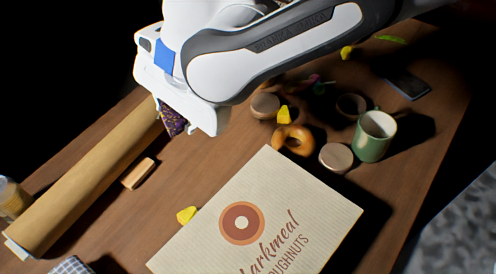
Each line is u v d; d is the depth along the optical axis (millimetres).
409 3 328
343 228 643
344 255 680
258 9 453
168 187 788
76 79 2085
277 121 881
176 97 612
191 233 650
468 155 1653
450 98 909
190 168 815
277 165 731
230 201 686
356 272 661
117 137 773
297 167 726
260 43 367
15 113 1942
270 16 362
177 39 502
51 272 617
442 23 2253
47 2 1235
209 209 678
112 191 788
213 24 421
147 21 2404
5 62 2209
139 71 636
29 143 1810
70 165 835
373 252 681
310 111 903
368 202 745
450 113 879
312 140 810
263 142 851
